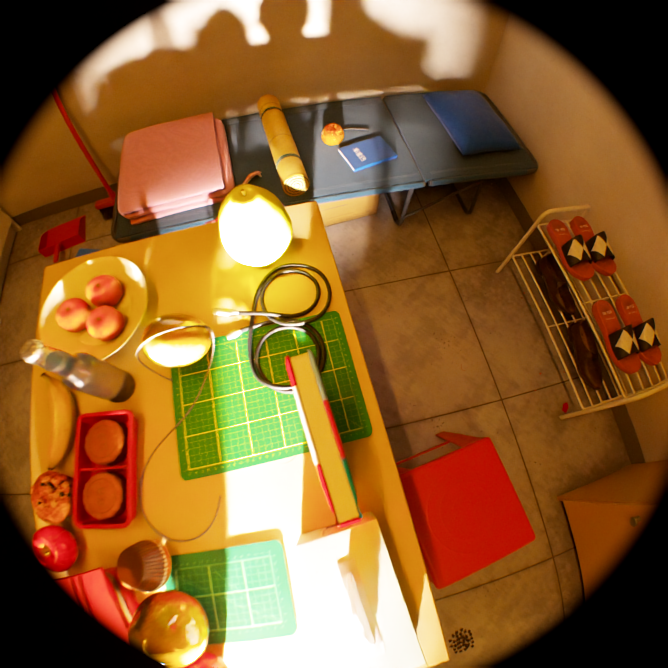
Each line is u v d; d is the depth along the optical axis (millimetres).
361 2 1064
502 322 1339
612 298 1107
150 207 1123
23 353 330
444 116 1295
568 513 996
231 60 1185
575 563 984
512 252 1287
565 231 1072
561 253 1047
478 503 713
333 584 358
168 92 1237
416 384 1244
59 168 1385
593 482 1078
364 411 499
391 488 460
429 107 1413
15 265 1489
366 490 460
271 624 391
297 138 1327
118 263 579
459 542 682
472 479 733
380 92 1457
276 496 457
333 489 279
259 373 516
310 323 556
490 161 1275
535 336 1314
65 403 479
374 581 359
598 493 934
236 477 467
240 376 522
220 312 557
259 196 483
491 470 740
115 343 529
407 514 447
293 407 502
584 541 917
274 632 387
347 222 1541
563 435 1160
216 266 605
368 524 384
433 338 1315
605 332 934
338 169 1253
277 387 500
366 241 1498
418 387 1240
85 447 451
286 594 406
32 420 495
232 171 1219
